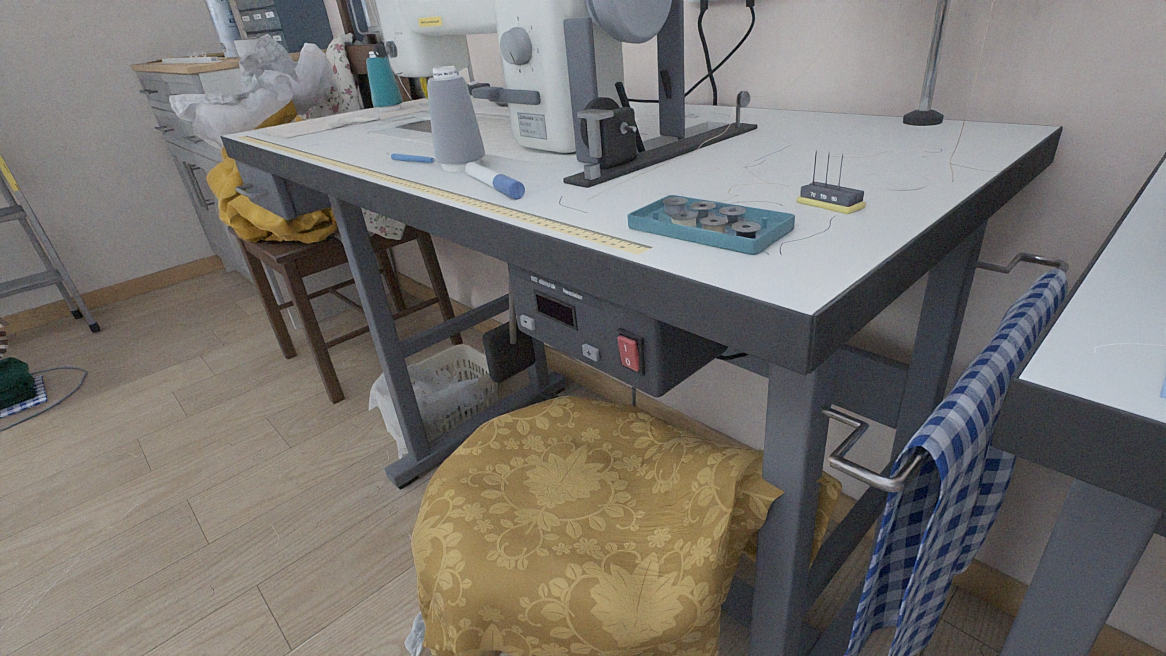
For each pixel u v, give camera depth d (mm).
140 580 1159
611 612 515
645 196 550
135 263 2457
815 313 330
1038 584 380
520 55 672
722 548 513
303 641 1014
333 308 2144
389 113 1185
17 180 2141
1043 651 396
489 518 601
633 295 429
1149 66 602
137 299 2443
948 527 482
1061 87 658
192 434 1574
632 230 472
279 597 1097
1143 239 378
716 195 534
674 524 566
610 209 524
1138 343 277
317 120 1180
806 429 470
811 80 854
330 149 896
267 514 1289
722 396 1251
